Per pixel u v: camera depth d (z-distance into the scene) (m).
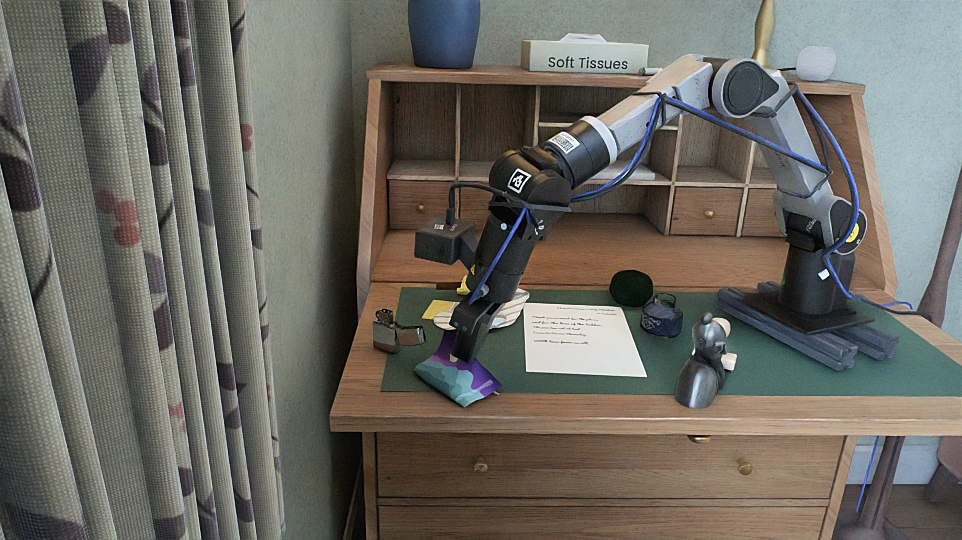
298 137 0.975
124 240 0.210
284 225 0.905
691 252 1.285
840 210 0.846
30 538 0.166
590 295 1.064
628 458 1.230
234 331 0.330
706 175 1.412
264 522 0.369
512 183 0.678
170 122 0.251
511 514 1.265
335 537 1.347
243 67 0.352
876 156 1.549
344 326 1.417
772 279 1.157
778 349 0.908
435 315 0.968
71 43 0.190
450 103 1.449
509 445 1.213
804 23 1.444
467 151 1.485
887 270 1.129
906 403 0.788
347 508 1.498
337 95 1.285
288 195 0.923
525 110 1.458
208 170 0.303
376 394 0.775
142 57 0.214
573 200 0.731
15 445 0.155
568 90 1.446
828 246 0.872
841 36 1.455
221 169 0.302
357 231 1.576
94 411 0.225
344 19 1.346
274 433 0.430
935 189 1.580
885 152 1.546
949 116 1.522
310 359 1.085
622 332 0.942
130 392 0.230
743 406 0.773
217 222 0.311
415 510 1.256
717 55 1.462
